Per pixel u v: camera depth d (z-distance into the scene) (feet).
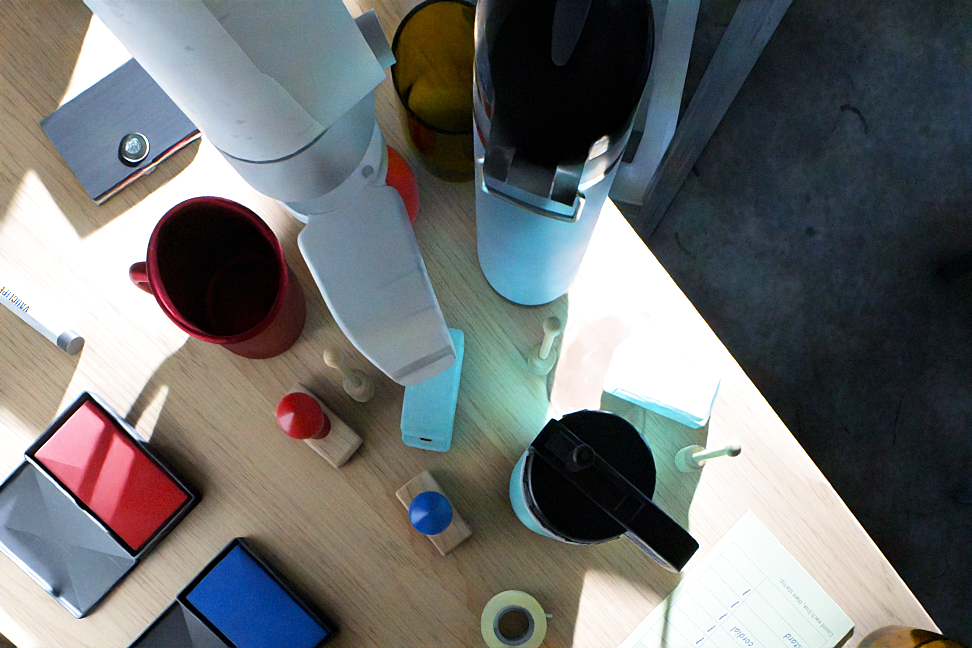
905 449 4.956
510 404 1.768
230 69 0.766
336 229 1.060
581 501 1.189
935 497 5.051
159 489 1.684
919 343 4.811
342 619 1.837
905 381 4.856
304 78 0.820
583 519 1.195
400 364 1.187
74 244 1.600
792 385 4.786
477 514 1.816
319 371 1.708
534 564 1.857
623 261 1.723
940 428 4.949
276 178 0.952
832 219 4.588
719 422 1.827
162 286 1.426
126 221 1.600
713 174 4.461
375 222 1.052
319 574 1.808
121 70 1.520
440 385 1.638
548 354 1.669
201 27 0.711
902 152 4.544
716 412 1.821
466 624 1.872
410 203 1.521
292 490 1.759
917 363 4.838
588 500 1.189
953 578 5.194
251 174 0.955
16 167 1.558
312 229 1.066
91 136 1.540
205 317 1.635
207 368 1.681
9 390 1.649
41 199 1.575
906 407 4.894
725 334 4.674
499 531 1.830
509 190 1.111
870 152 4.525
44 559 1.725
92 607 1.743
